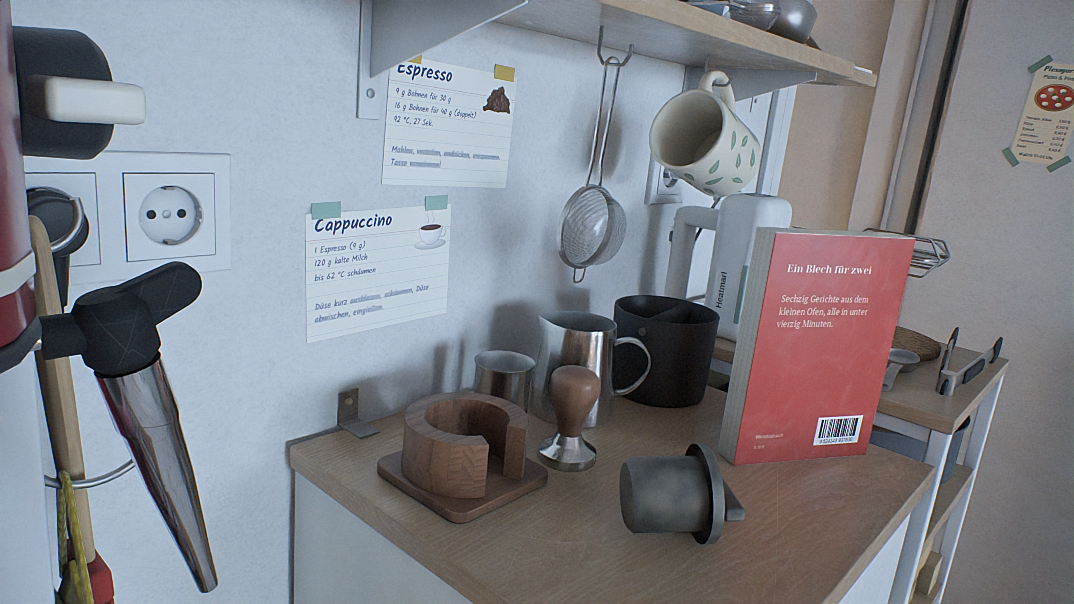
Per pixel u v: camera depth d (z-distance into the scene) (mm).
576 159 773
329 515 553
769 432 613
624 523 491
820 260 581
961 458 1744
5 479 229
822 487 589
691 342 701
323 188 550
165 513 193
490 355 651
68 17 403
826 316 599
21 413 228
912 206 1799
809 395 616
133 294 174
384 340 632
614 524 505
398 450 580
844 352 616
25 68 144
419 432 502
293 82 512
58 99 137
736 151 684
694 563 469
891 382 725
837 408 631
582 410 567
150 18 434
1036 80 1551
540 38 688
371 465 553
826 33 1891
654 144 708
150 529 512
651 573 454
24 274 119
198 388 513
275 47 496
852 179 1893
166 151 459
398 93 580
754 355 586
